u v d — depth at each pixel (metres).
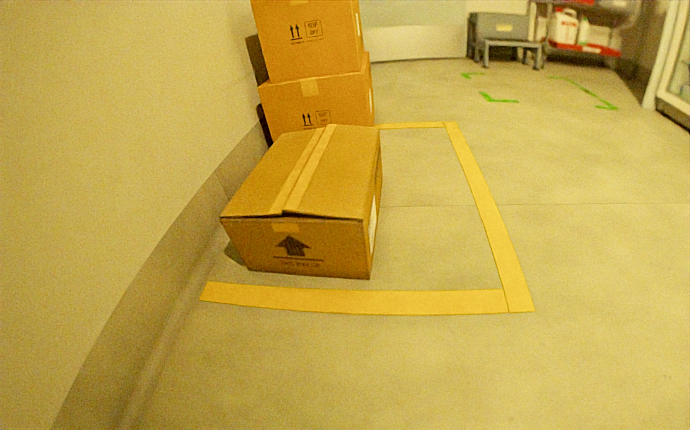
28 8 0.180
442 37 1.800
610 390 0.273
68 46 0.256
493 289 0.453
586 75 1.473
